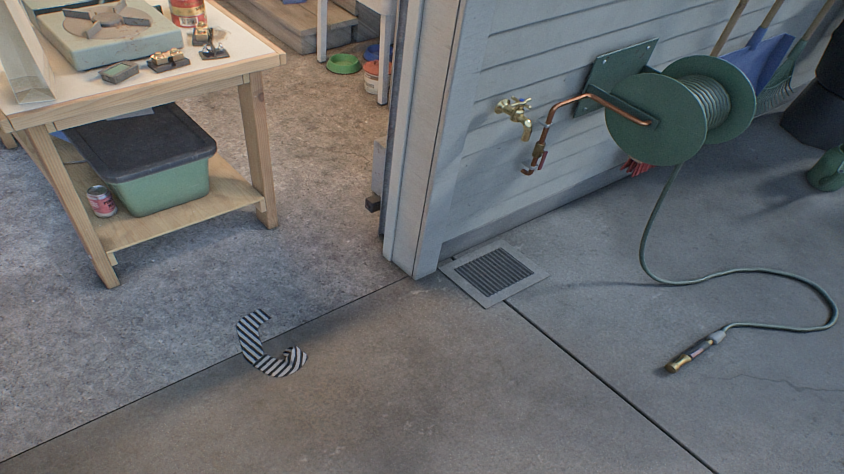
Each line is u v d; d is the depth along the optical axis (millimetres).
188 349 1978
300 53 3343
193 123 2114
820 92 2989
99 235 2044
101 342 1972
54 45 1665
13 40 1403
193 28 1836
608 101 1964
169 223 2108
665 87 1805
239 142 2761
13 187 2445
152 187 2030
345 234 2401
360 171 2682
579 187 2584
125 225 2086
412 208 2019
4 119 1458
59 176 1703
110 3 1754
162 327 2030
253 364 1954
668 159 1916
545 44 1741
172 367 1928
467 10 1415
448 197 1968
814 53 3074
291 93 3074
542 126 2056
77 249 2241
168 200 2121
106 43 1599
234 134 2800
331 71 3241
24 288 2100
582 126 2223
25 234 2274
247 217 2426
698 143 1812
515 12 1573
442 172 1843
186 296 2128
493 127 1902
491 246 2409
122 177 1894
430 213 1975
